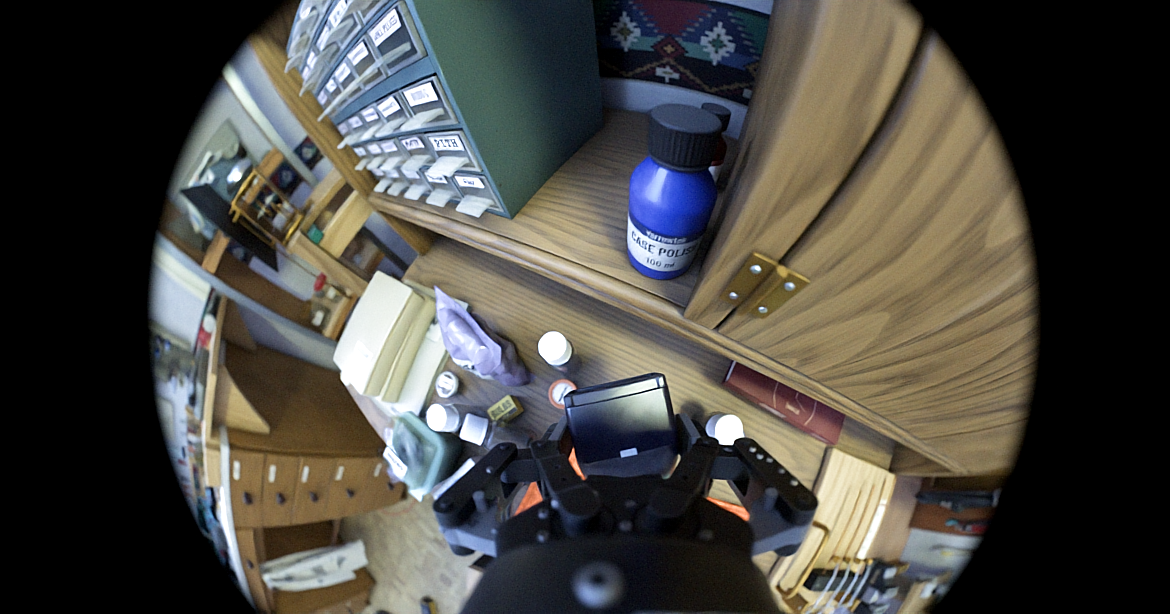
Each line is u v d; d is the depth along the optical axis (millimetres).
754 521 57
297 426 375
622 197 197
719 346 160
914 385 61
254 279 296
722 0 98
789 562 173
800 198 51
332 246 277
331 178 275
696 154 82
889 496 147
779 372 140
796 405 224
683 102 244
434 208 223
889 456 204
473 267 417
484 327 266
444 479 262
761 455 83
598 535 58
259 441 201
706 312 133
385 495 661
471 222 205
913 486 163
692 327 154
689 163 86
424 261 440
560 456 97
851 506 182
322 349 752
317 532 546
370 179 267
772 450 261
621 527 60
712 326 142
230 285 175
